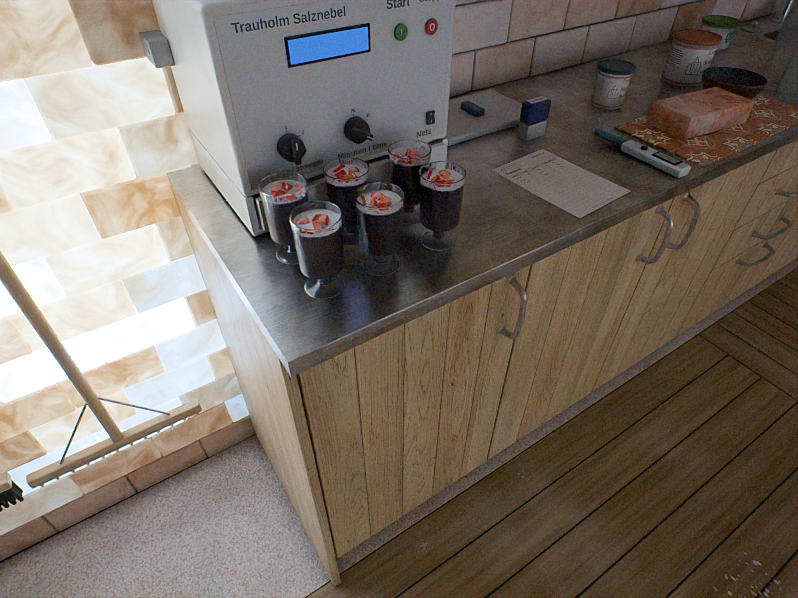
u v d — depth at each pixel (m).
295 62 0.676
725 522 1.383
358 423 0.874
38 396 1.082
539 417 1.381
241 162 0.718
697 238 1.272
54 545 1.325
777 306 2.019
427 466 1.146
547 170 0.980
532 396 1.262
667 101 1.101
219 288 0.936
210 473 1.477
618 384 1.726
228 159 0.747
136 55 0.831
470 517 1.387
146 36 0.796
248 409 1.450
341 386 0.783
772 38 1.706
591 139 1.083
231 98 0.658
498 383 1.103
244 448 1.537
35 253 0.916
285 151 0.722
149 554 1.310
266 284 0.728
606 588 1.259
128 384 1.201
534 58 1.324
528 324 1.020
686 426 1.607
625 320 1.321
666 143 1.064
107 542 1.331
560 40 1.339
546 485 1.457
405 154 0.790
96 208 0.930
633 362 1.578
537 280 0.937
